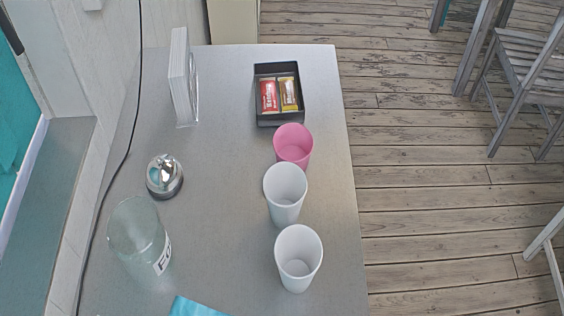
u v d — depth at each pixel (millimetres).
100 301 628
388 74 2337
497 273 1628
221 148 818
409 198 1851
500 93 2286
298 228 625
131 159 798
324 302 642
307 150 798
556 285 1404
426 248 1704
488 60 1998
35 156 700
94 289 639
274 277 665
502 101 2246
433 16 2513
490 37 2616
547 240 1497
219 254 687
